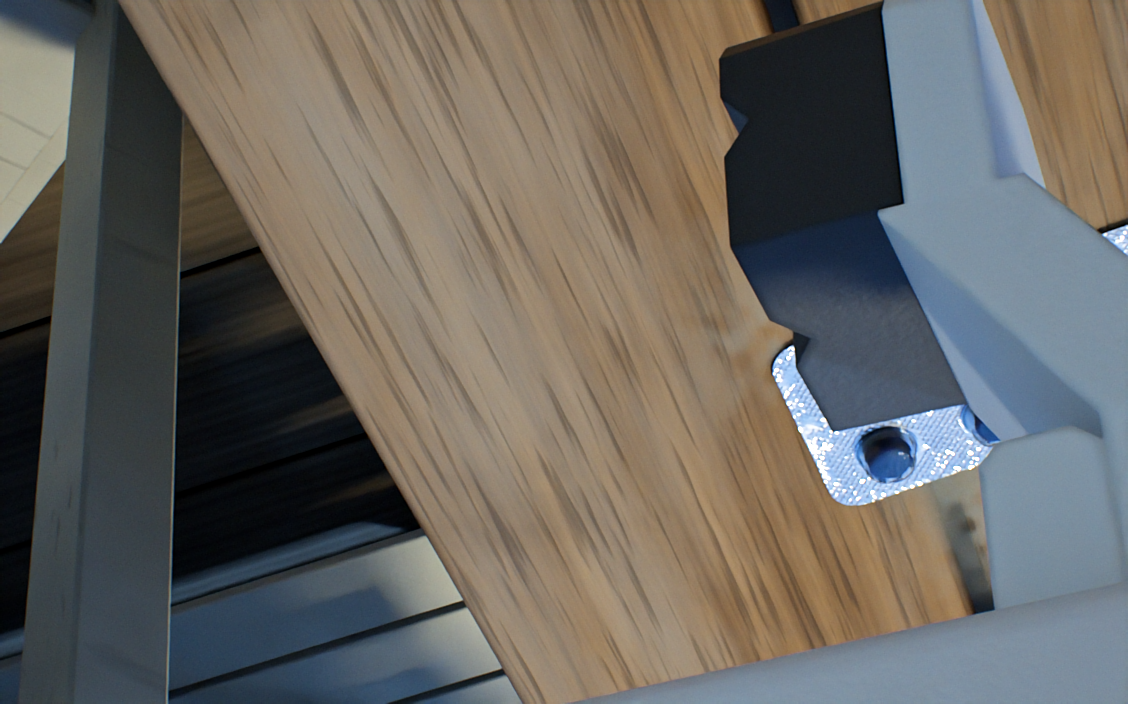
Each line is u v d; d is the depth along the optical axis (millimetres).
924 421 415
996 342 118
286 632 1298
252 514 1462
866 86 128
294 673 1321
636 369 401
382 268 380
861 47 130
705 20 355
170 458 778
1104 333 111
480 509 419
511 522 422
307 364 1386
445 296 385
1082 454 107
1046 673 93
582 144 368
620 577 435
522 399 402
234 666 1312
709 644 450
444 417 403
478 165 368
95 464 752
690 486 421
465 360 395
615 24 354
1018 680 93
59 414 788
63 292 839
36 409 1385
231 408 1402
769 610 445
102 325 801
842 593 444
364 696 1341
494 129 364
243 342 1369
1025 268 116
